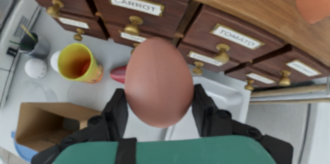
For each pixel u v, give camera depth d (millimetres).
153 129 410
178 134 414
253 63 254
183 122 420
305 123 600
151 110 109
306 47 156
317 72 187
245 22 162
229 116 90
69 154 58
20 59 390
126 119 132
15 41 346
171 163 53
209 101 104
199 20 178
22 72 386
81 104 397
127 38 300
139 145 65
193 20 195
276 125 793
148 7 176
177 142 66
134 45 322
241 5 148
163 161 54
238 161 51
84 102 399
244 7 148
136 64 112
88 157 57
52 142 263
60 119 366
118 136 109
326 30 168
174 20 194
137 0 167
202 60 306
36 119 260
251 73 293
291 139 652
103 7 201
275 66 228
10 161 1051
